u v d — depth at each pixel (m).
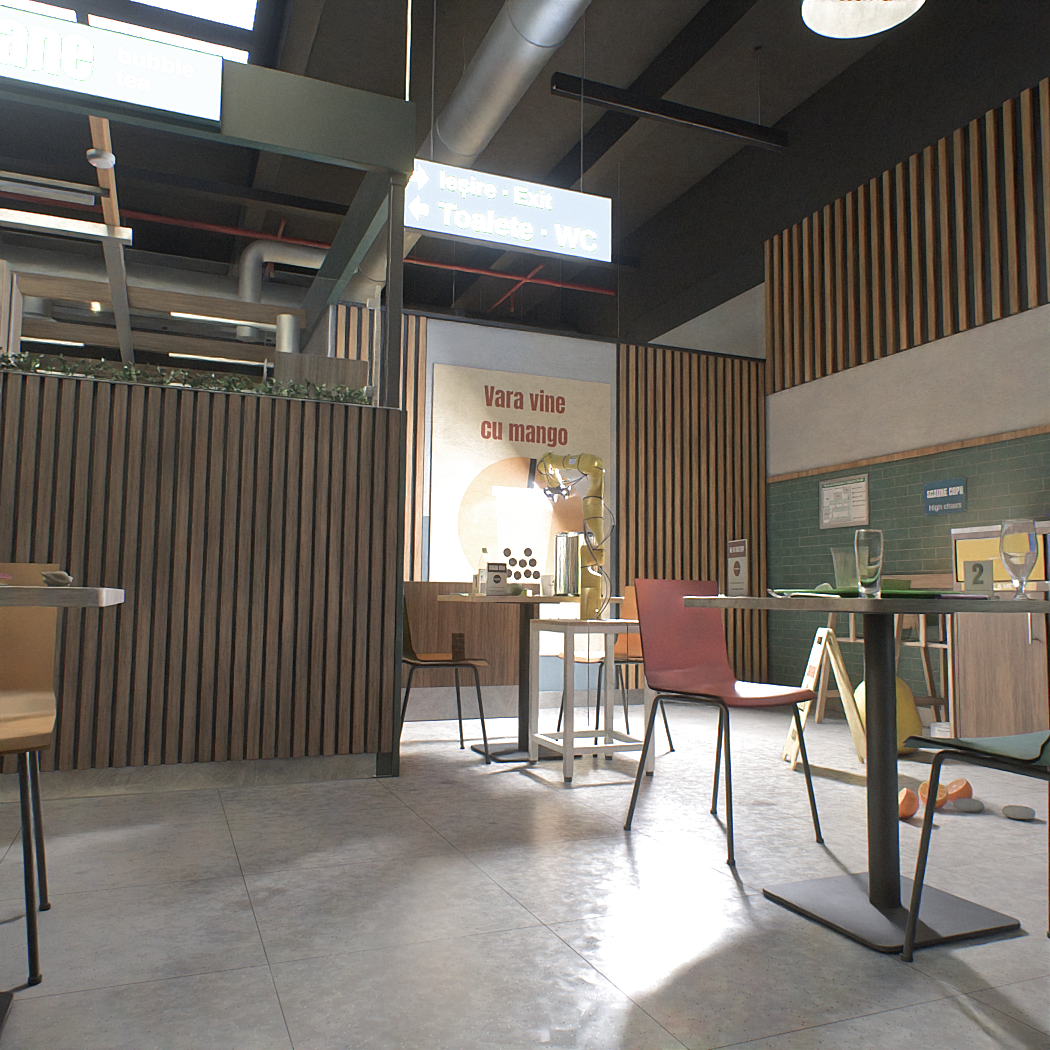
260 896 2.141
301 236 9.015
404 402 5.639
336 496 3.567
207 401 3.402
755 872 2.377
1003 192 4.877
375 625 3.589
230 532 3.399
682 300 7.922
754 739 4.650
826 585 2.295
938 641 4.676
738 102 6.494
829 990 1.661
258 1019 1.521
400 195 3.787
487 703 4.590
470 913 2.043
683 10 5.487
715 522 6.485
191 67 3.411
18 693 1.990
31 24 3.205
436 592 4.539
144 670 3.248
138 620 3.253
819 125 6.297
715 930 1.956
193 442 3.389
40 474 3.164
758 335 6.872
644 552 6.235
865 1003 1.609
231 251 9.431
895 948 1.838
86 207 7.221
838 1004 1.604
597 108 6.596
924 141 5.400
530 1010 1.566
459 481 5.739
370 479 3.626
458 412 5.771
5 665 1.998
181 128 3.443
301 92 3.623
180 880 2.254
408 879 2.283
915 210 5.417
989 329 4.929
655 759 4.035
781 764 3.949
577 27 5.663
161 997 1.600
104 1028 1.483
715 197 7.479
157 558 3.309
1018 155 4.800
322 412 3.570
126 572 3.249
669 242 8.146
